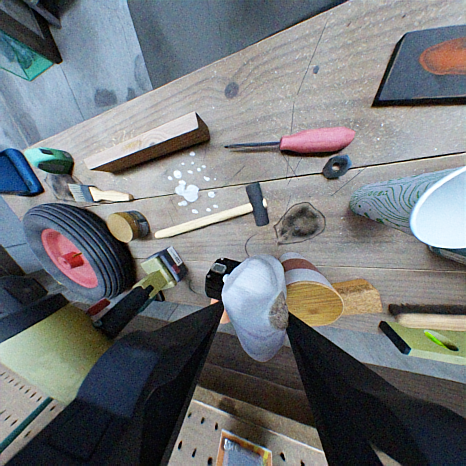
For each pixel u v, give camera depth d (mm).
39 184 379
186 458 159
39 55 1043
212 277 238
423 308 227
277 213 240
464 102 143
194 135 200
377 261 227
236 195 247
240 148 215
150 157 253
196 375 60
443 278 211
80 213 329
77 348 156
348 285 245
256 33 181
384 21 136
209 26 190
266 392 223
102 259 328
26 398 230
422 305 236
